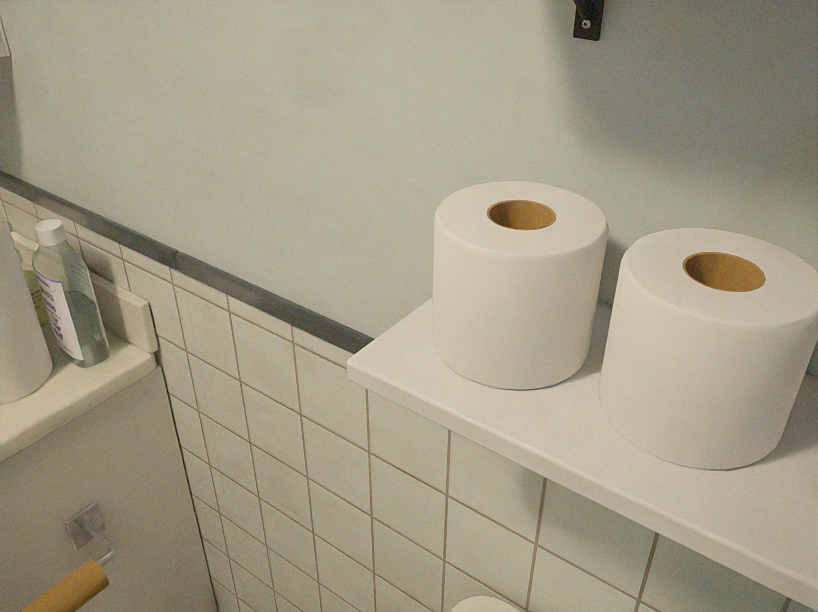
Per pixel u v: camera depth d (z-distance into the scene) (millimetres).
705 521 382
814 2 397
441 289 467
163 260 920
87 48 839
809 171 436
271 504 1048
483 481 737
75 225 1040
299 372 854
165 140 824
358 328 761
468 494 761
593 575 699
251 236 805
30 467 936
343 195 688
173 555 1219
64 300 941
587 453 424
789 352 370
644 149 492
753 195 462
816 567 357
